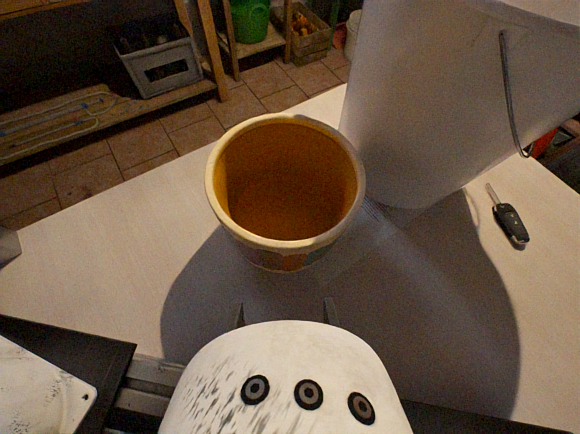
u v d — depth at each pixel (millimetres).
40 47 1399
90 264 315
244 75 1855
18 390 184
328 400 59
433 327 309
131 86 1534
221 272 321
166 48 1330
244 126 262
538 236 375
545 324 319
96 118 1391
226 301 306
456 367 291
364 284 327
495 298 330
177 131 1580
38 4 906
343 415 57
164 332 287
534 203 402
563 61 152
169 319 294
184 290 309
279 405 57
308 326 82
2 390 174
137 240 332
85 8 1380
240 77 1847
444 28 167
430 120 224
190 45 1390
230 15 1441
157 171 382
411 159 274
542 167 437
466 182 311
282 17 1989
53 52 1446
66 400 214
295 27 1879
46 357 231
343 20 2229
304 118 271
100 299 298
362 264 338
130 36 1429
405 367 288
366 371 71
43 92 1467
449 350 298
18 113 1386
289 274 326
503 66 150
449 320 314
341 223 219
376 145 292
